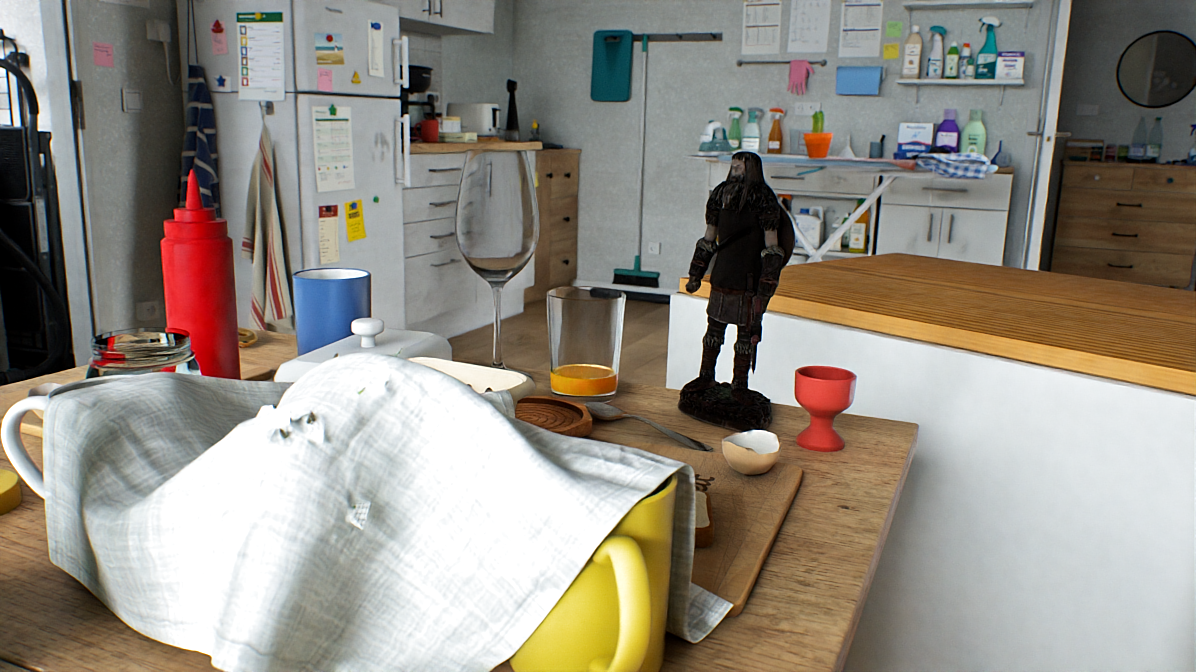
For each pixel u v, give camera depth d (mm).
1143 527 909
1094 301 1270
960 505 1050
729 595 498
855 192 4650
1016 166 4669
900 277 1433
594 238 5693
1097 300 1280
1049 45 4544
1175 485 883
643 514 400
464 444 420
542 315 4986
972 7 4553
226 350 774
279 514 381
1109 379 928
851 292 1275
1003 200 4390
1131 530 918
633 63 5377
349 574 417
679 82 5289
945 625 1082
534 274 5247
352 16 3362
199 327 757
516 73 5690
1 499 590
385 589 434
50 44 3075
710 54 5186
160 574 424
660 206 5480
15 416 539
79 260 3202
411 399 421
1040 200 3850
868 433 800
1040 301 1255
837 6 4867
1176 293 1369
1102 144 6279
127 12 3215
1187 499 877
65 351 3481
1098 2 6177
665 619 435
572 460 434
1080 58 6284
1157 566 904
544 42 5576
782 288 1289
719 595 497
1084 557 955
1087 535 950
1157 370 901
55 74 3093
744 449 653
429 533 433
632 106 5430
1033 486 986
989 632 1043
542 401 830
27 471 546
